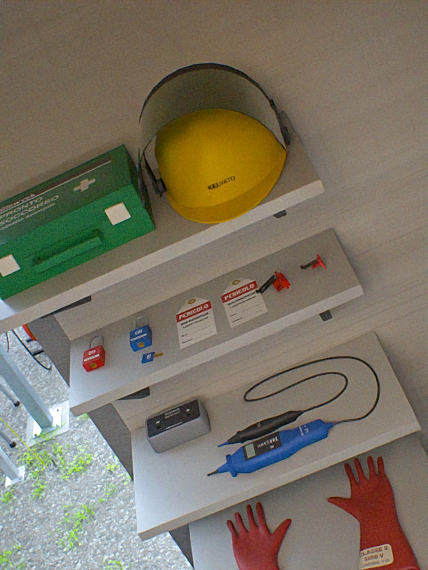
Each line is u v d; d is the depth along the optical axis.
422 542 1.811
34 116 1.568
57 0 1.470
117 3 1.485
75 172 1.538
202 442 1.845
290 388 1.865
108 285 1.417
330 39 1.562
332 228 1.762
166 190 1.554
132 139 1.613
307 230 1.758
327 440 1.705
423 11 1.557
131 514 3.385
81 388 1.671
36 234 1.426
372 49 1.581
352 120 1.647
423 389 2.011
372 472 1.987
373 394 1.752
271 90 1.598
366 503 1.923
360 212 1.751
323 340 1.904
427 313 1.901
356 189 1.724
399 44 1.583
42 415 3.997
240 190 1.400
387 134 1.671
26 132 1.581
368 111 1.642
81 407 1.639
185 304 1.752
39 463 3.862
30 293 1.457
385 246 1.800
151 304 1.802
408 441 2.037
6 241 1.428
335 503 1.963
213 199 1.407
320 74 1.593
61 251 1.422
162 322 1.736
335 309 1.866
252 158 1.393
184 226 1.423
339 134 1.659
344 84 1.609
